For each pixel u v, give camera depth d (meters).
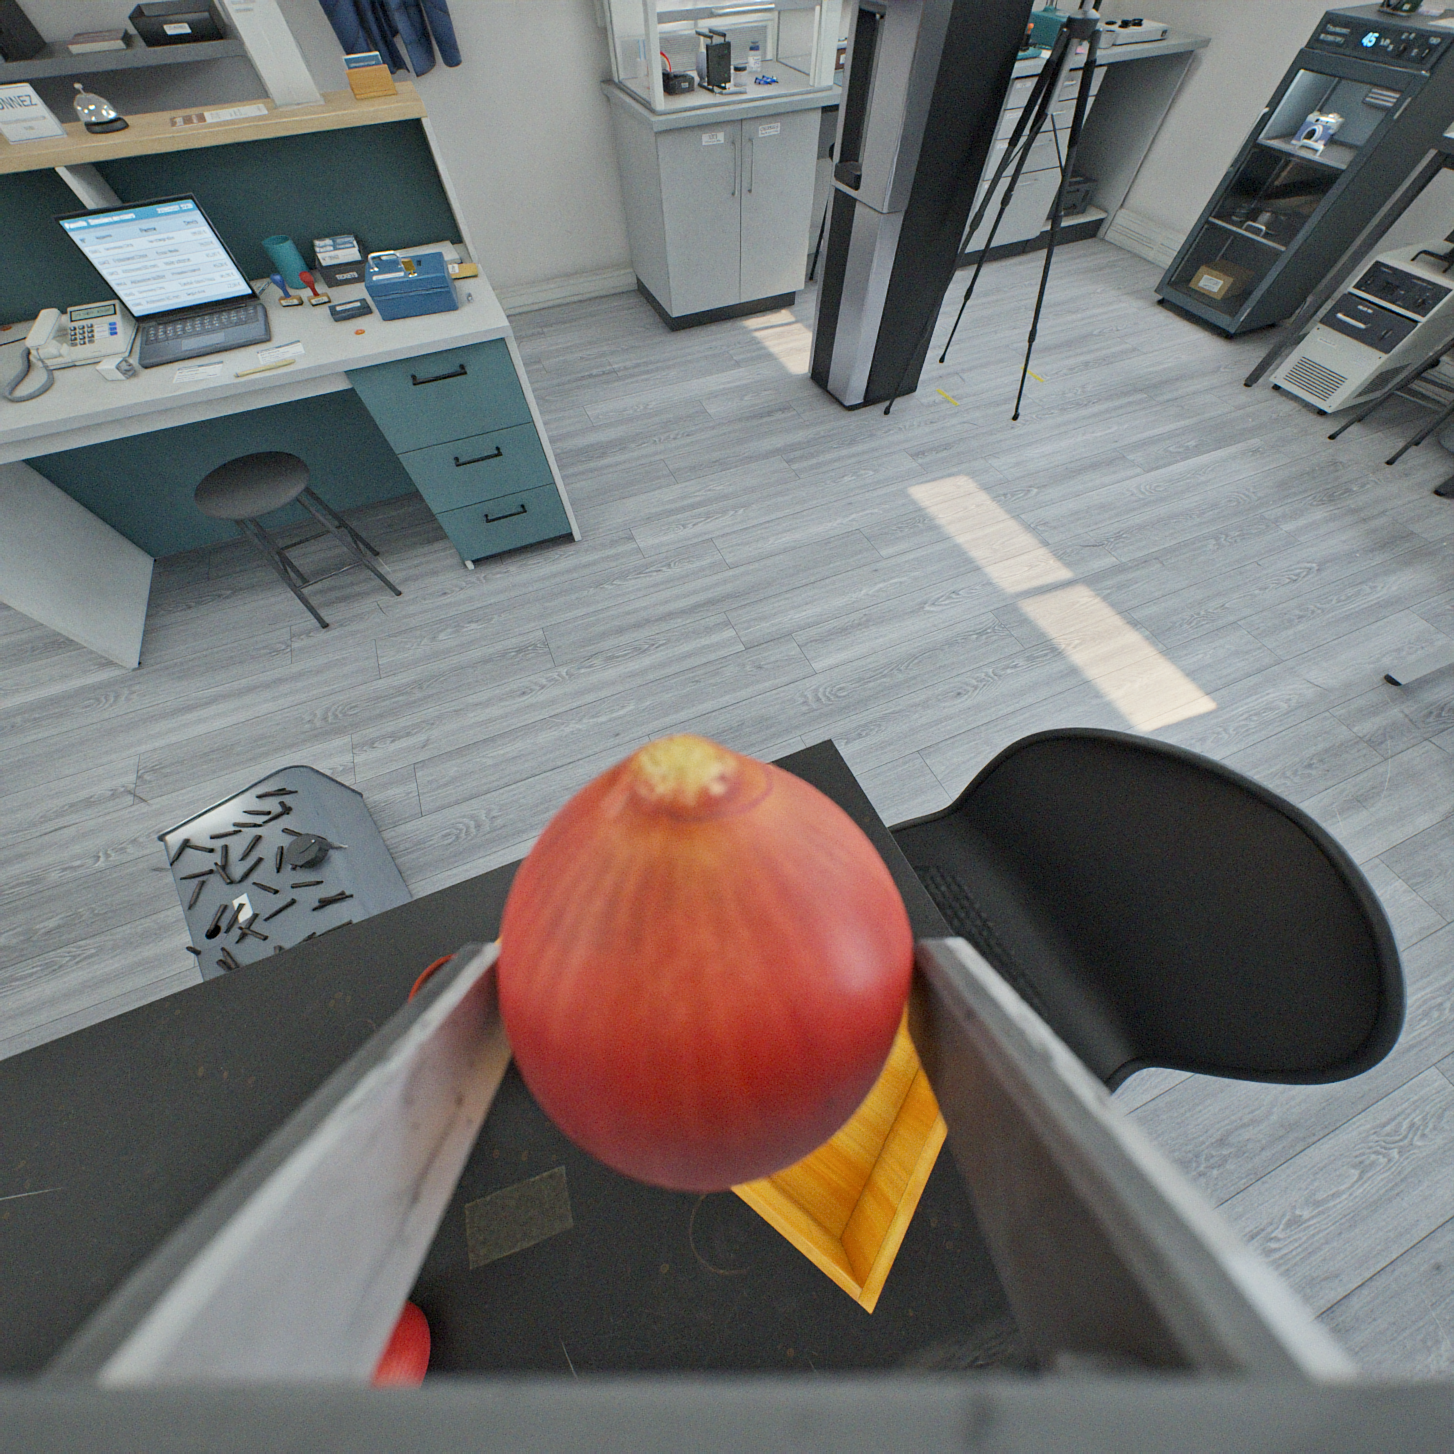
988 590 1.821
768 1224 0.470
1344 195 2.128
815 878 0.067
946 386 2.462
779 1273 0.454
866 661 1.680
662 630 1.761
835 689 1.630
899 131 1.589
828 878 0.068
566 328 2.817
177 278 1.286
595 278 2.916
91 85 1.902
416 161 1.413
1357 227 2.300
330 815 1.223
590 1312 0.444
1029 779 0.756
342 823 1.250
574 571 1.908
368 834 1.339
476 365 1.374
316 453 1.889
